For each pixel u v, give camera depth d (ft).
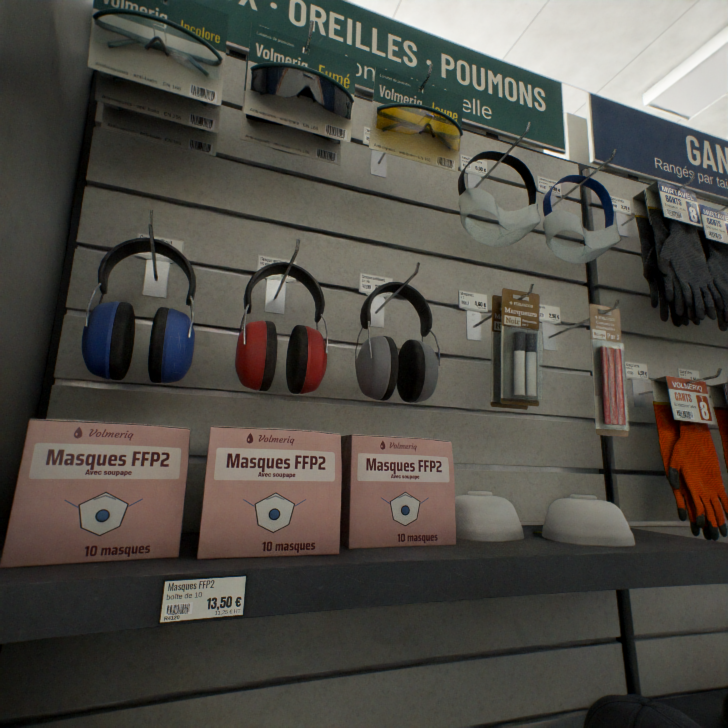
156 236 2.382
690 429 3.009
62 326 2.162
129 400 2.196
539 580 1.757
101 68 1.944
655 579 1.947
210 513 1.589
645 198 3.266
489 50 7.633
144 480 1.589
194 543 1.870
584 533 2.110
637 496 3.162
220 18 2.109
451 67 3.367
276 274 2.311
